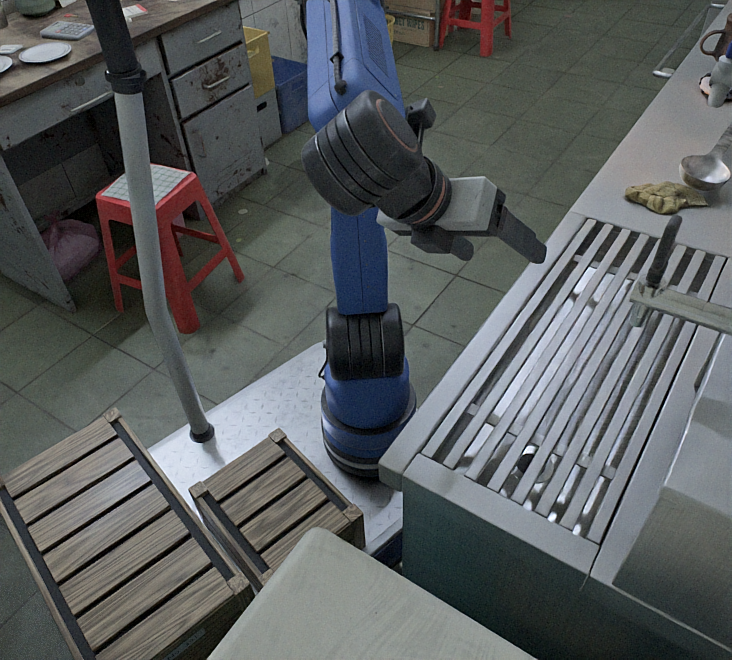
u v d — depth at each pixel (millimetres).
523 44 3669
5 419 1894
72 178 2632
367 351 1124
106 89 1966
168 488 1165
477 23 3504
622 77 3291
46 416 1893
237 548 1132
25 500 1153
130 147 979
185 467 1409
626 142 1148
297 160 2879
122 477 1177
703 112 1210
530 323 911
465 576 758
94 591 1025
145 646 960
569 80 3301
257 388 1561
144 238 1078
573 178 2643
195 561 1052
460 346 1999
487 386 834
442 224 651
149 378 1978
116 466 1195
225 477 1235
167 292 2024
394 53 3684
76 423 1867
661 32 3679
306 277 2284
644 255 976
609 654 674
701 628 548
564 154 2784
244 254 2403
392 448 708
